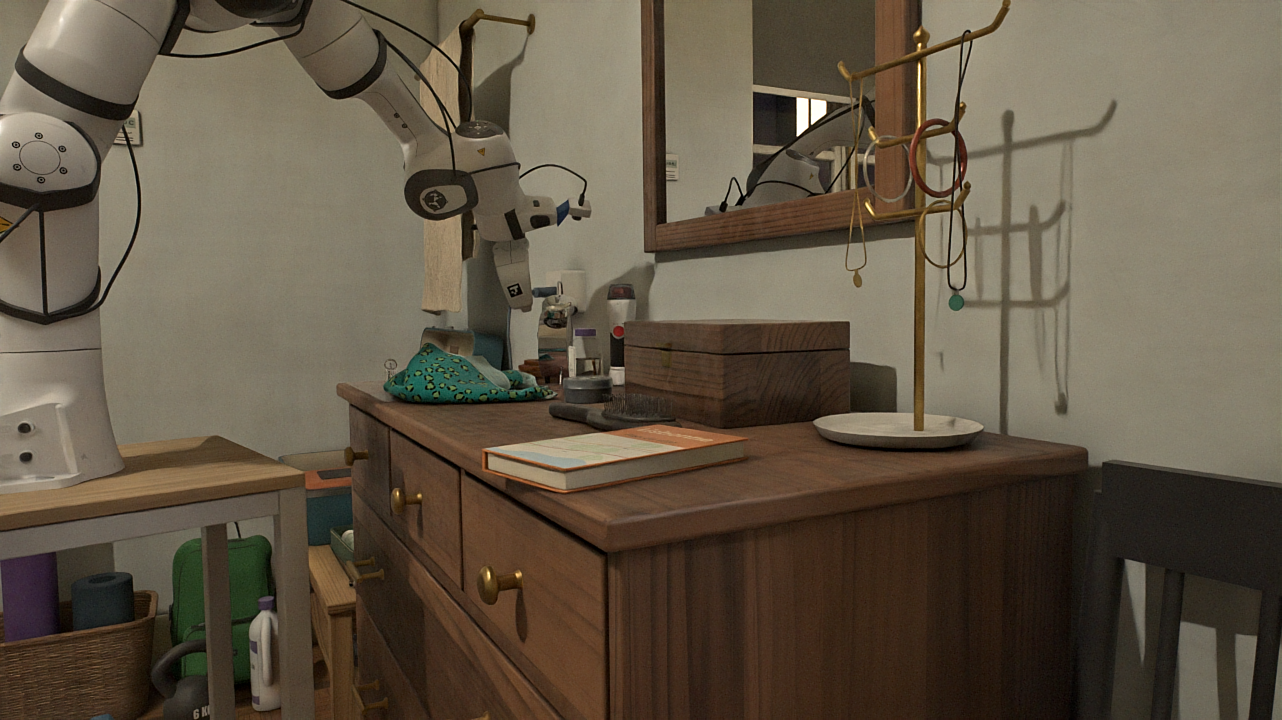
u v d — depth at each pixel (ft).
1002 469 2.260
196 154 7.654
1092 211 2.474
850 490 2.007
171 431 7.668
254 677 6.896
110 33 2.987
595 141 5.438
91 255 3.012
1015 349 2.725
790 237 3.719
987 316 2.816
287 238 8.049
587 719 1.951
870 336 3.306
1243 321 2.131
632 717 1.810
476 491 2.655
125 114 3.141
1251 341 2.117
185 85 7.586
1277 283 2.061
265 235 7.957
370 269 8.426
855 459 2.294
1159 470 2.127
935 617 2.236
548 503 1.975
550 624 2.132
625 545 1.727
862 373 3.354
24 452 2.854
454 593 2.978
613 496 1.894
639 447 2.187
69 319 2.956
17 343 2.870
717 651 1.907
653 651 1.827
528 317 6.656
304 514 3.064
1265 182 2.074
